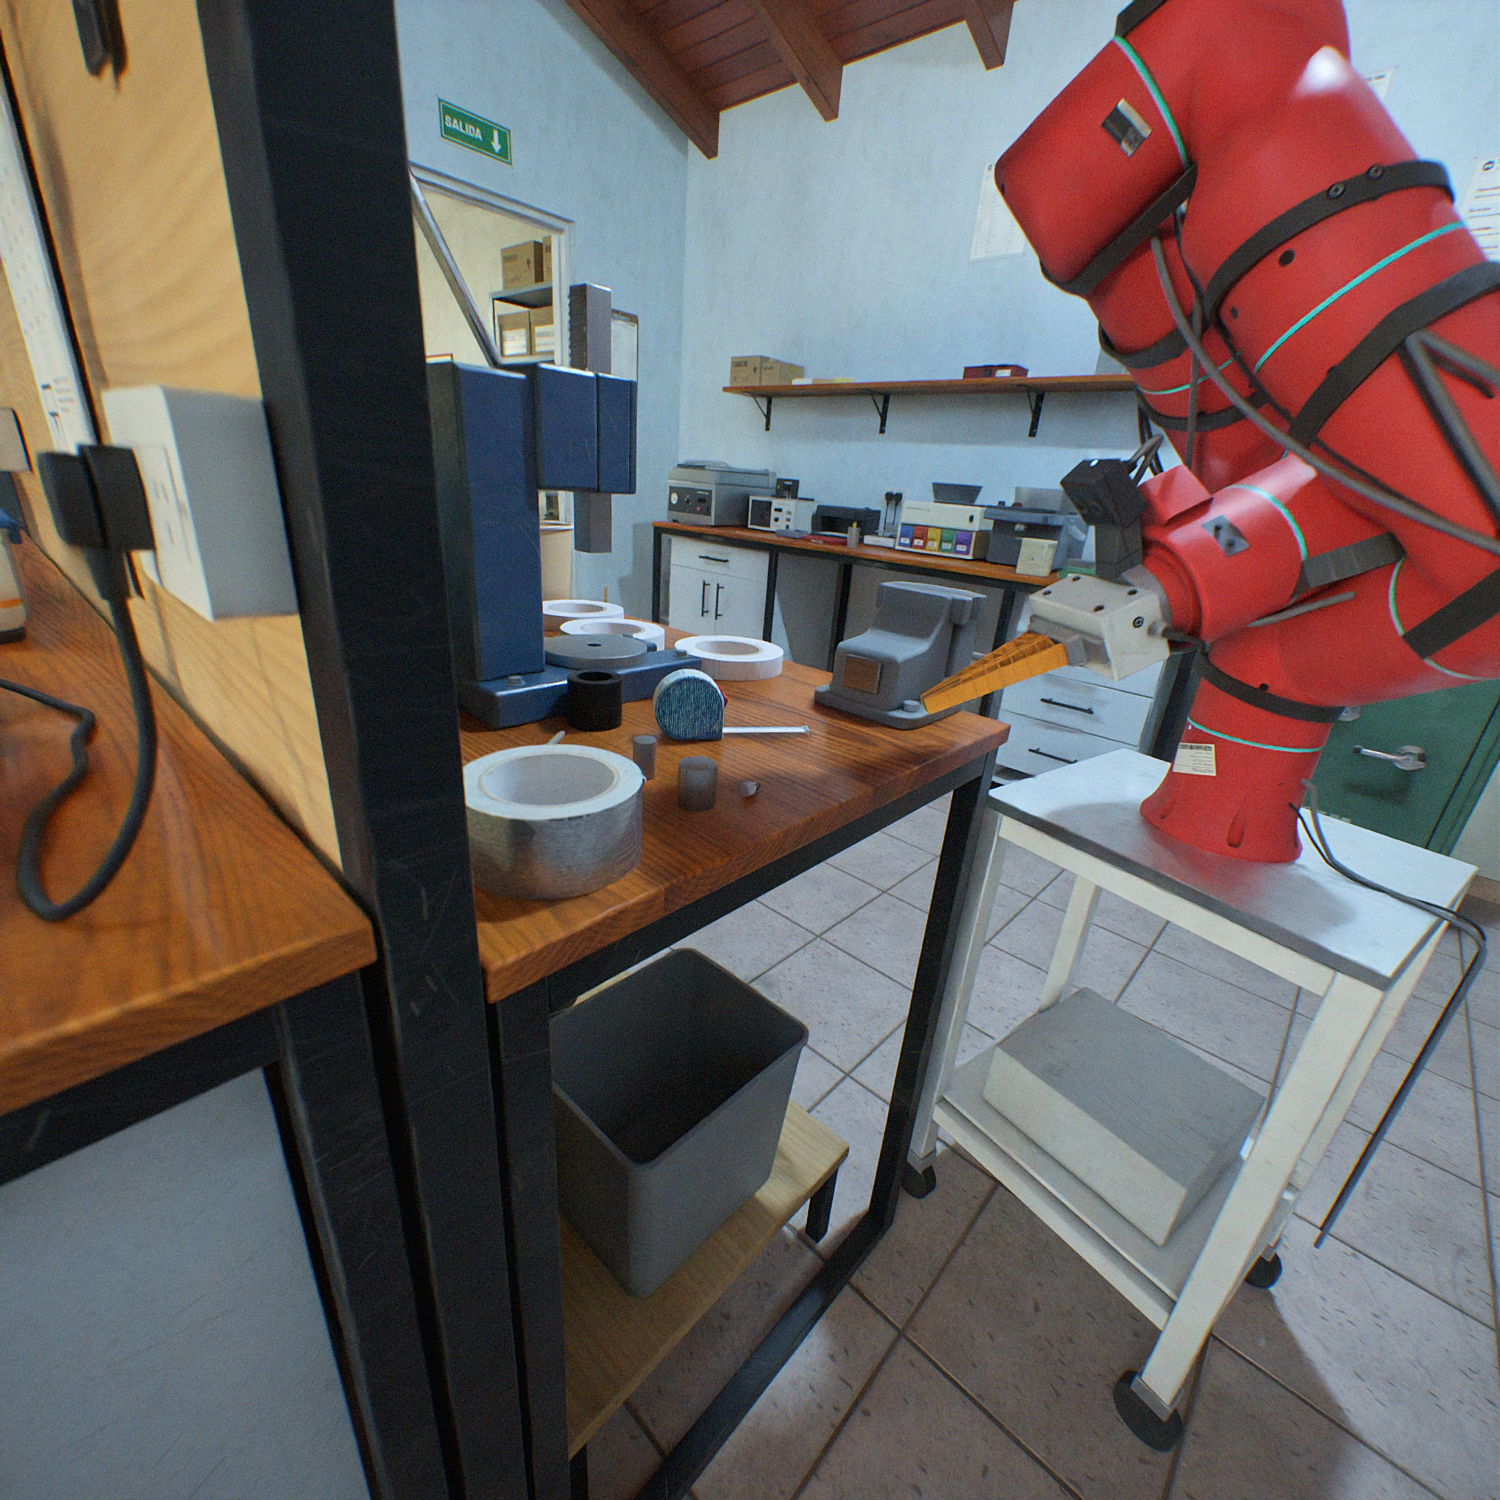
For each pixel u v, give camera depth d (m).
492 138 2.814
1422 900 0.668
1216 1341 0.928
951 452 2.907
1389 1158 1.220
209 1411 0.340
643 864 0.424
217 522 0.227
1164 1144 0.832
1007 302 2.631
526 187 2.965
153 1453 0.325
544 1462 0.512
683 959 0.951
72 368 0.448
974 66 2.525
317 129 0.192
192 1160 0.297
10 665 0.527
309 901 0.283
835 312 3.116
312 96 0.190
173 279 0.275
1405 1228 1.099
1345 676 0.486
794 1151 0.944
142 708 0.282
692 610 3.403
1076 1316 0.944
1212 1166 0.832
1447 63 1.799
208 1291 0.320
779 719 0.701
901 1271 0.982
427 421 0.235
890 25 2.612
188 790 0.363
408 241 0.216
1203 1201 0.877
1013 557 2.467
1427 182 0.365
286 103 0.186
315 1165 0.298
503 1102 0.370
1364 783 1.806
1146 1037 0.999
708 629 3.358
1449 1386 0.900
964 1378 0.868
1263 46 0.396
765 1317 0.915
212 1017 0.243
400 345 0.223
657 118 3.289
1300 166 0.380
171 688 0.517
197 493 0.221
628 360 3.554
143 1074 0.238
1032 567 2.249
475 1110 0.347
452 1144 0.343
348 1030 0.289
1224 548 0.464
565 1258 0.795
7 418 0.828
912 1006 0.883
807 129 3.008
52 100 0.344
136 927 0.260
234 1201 0.316
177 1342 0.317
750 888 0.480
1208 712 0.737
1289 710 0.680
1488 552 0.367
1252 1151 0.663
